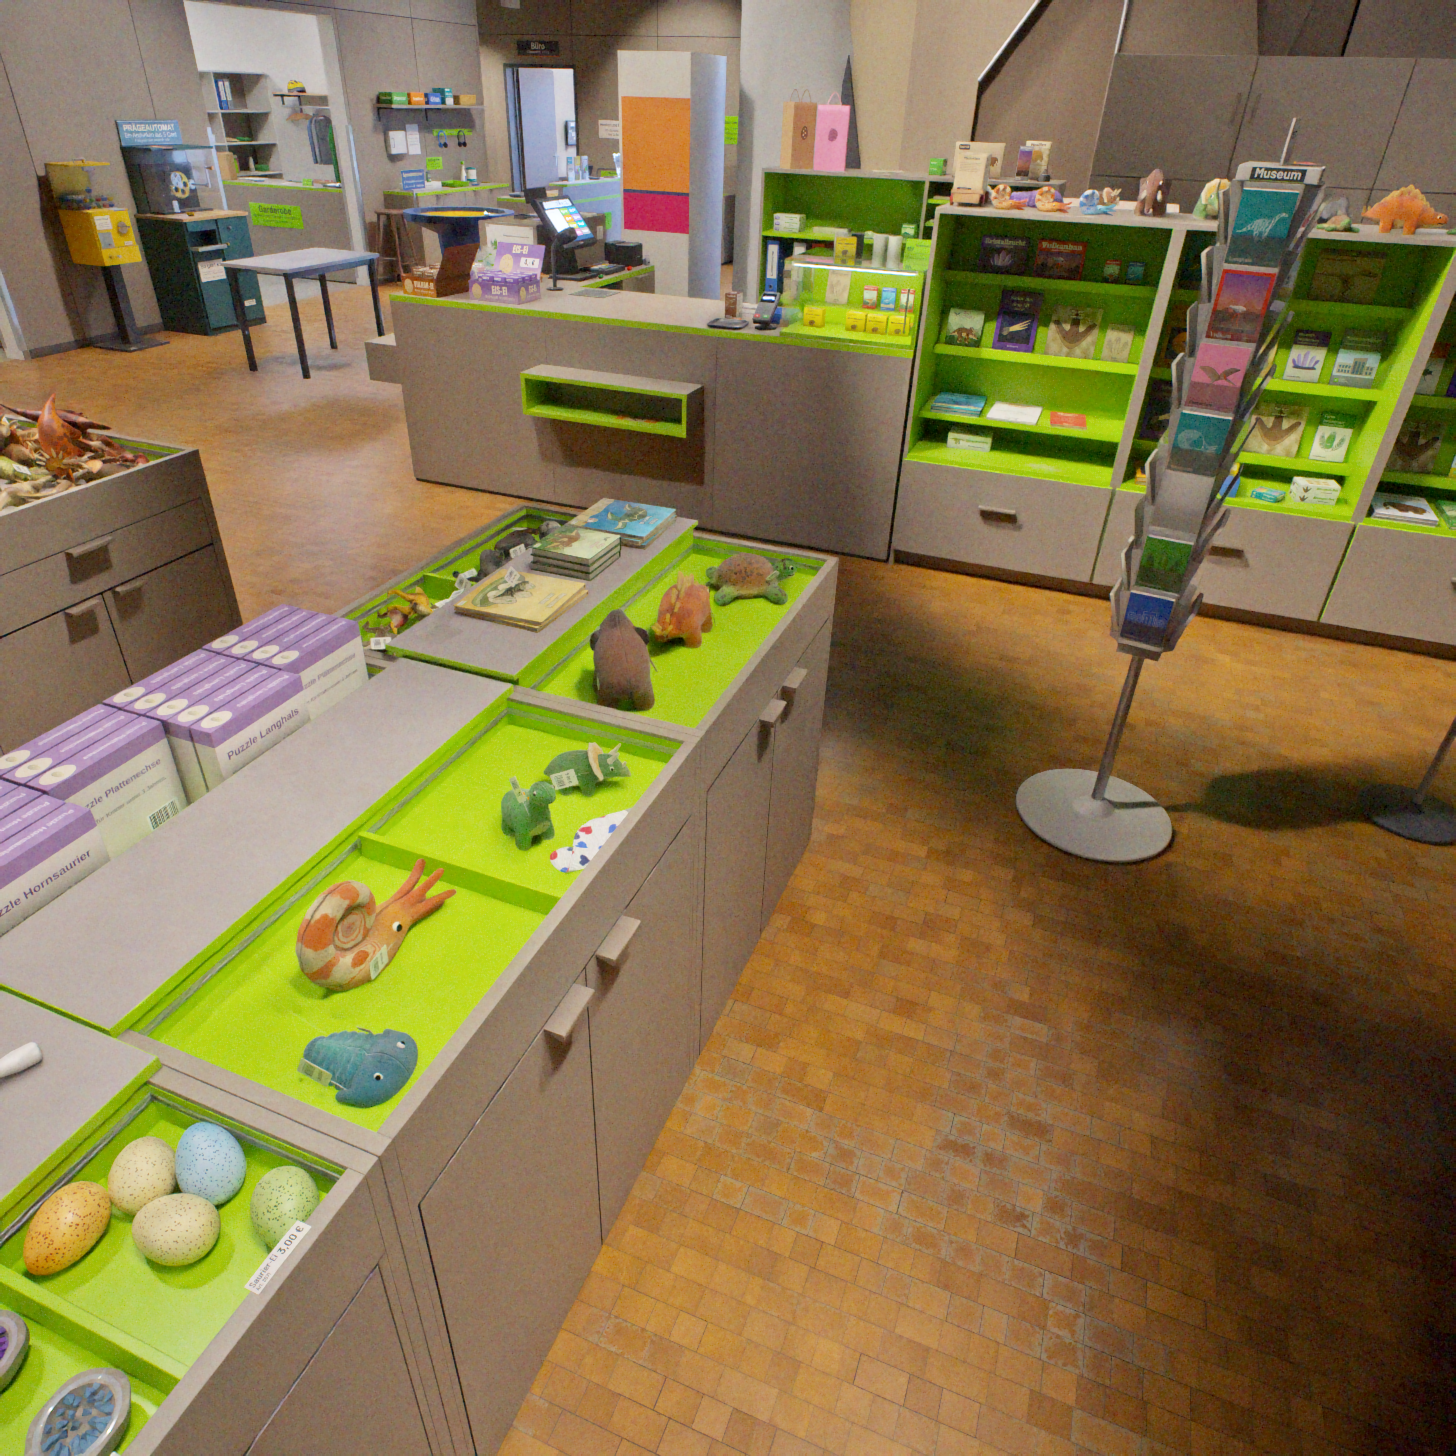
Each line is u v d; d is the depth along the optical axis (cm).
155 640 299.1
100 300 797.1
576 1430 160.7
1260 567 404.3
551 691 192.8
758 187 646.7
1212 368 223.0
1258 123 483.0
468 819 159.0
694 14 1192.8
